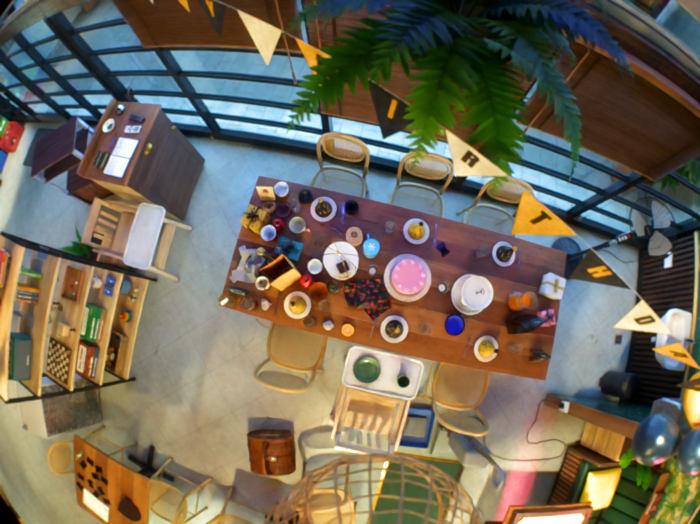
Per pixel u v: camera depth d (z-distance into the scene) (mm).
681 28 2018
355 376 2002
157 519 2392
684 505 1130
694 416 952
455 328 2059
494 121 621
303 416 2653
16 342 1328
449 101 543
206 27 1453
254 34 709
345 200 2205
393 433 1966
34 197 3012
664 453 977
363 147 2224
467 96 610
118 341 2515
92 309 2086
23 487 2235
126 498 1762
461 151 662
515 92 605
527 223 696
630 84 1101
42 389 1860
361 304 2040
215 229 2937
